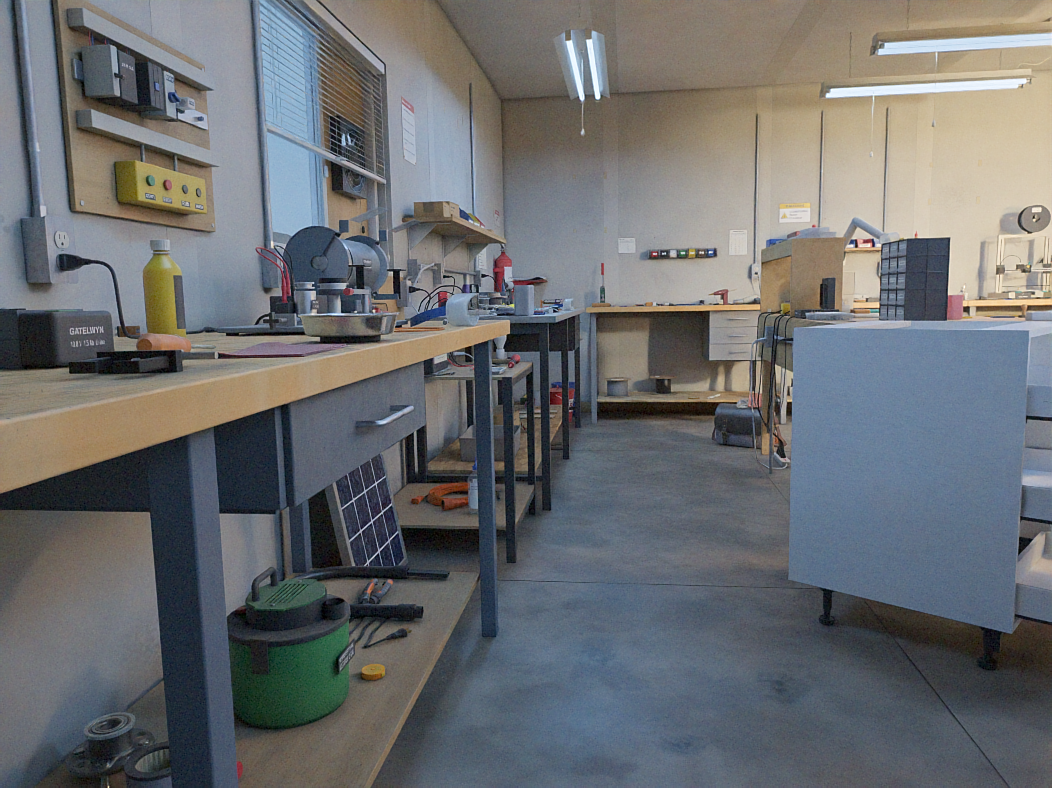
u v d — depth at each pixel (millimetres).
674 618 2374
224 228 2015
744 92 6196
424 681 1668
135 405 535
